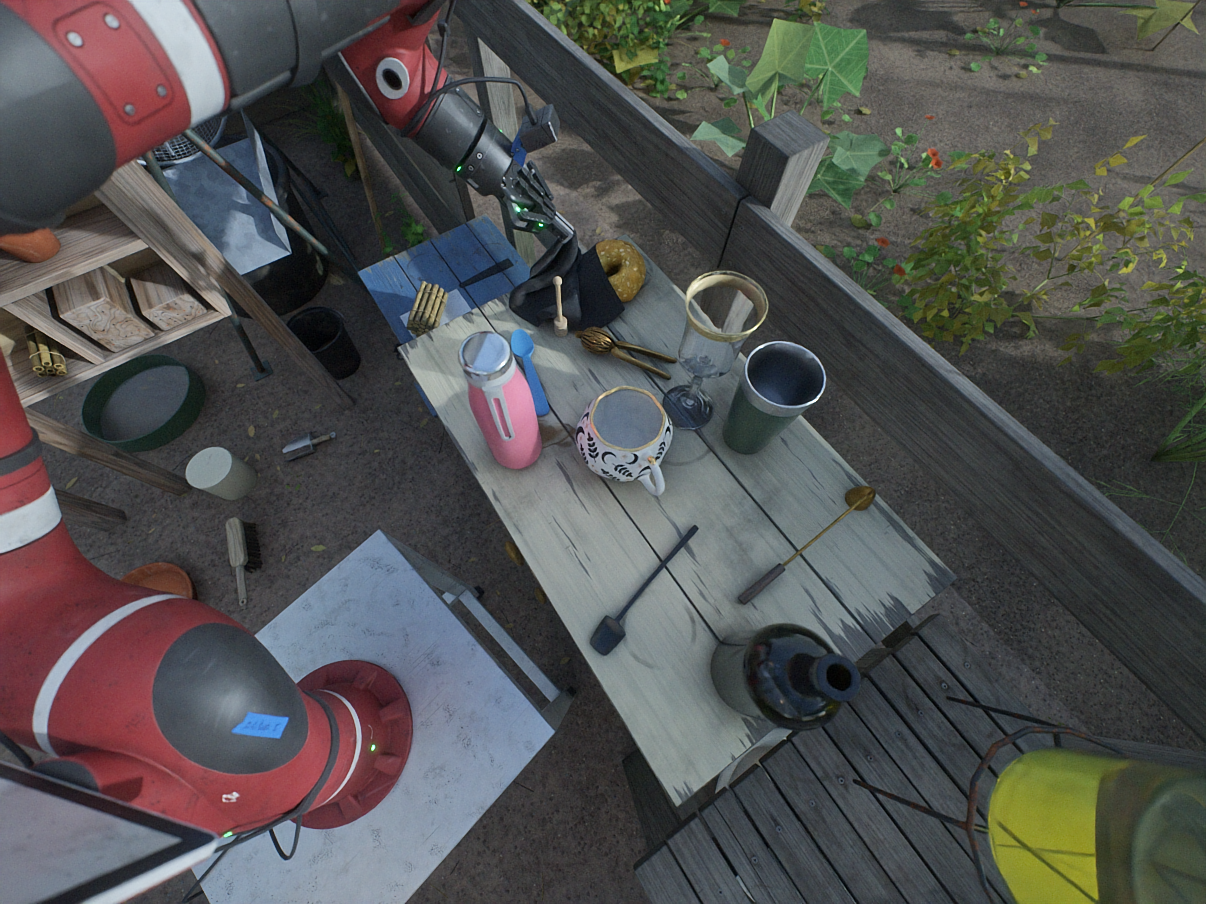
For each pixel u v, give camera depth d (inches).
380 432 65.46
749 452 24.93
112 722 13.43
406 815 24.67
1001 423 18.77
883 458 62.61
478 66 43.27
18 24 8.13
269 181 55.20
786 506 24.14
